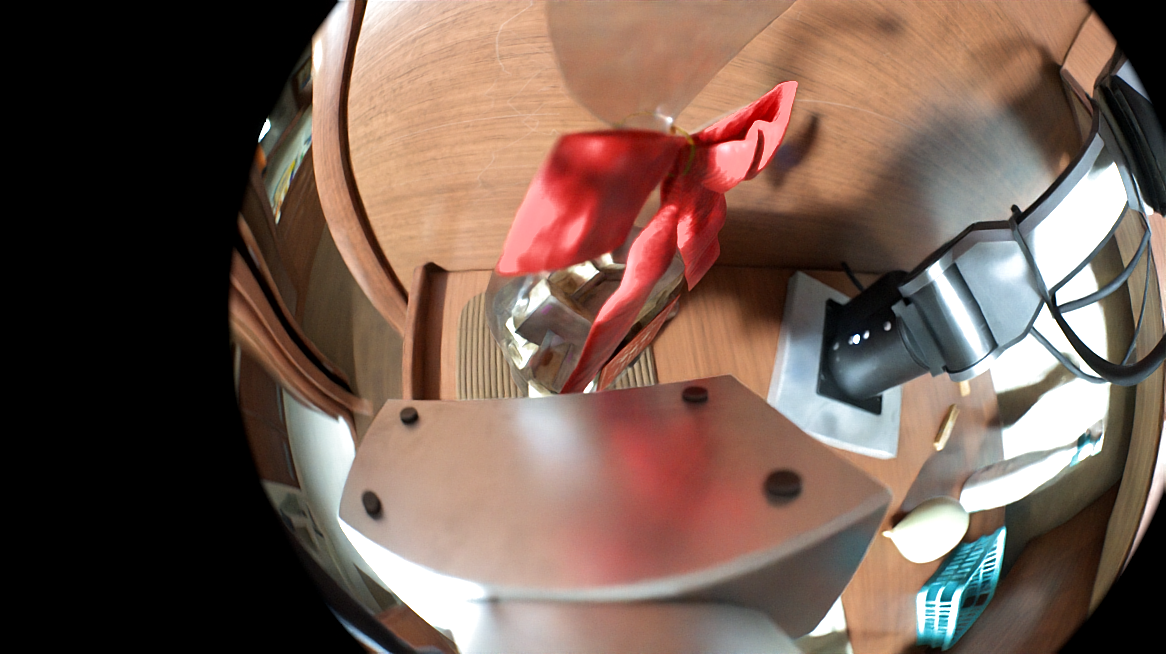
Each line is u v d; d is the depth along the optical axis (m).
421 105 0.089
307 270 0.464
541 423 0.063
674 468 0.053
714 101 0.156
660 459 0.055
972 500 0.289
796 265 0.348
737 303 0.308
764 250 0.309
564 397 0.075
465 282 0.224
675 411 0.073
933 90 0.147
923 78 0.139
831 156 0.208
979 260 0.161
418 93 0.081
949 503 0.229
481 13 0.062
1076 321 0.286
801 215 0.268
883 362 0.238
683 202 0.094
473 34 0.071
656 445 0.059
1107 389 0.181
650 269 0.079
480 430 0.055
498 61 0.095
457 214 0.173
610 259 0.124
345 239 0.111
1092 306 0.245
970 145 0.195
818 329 0.307
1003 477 0.257
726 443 0.061
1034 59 0.067
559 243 0.051
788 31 0.117
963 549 0.277
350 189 0.089
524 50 0.096
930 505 0.241
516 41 0.089
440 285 0.213
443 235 0.184
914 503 0.287
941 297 0.186
